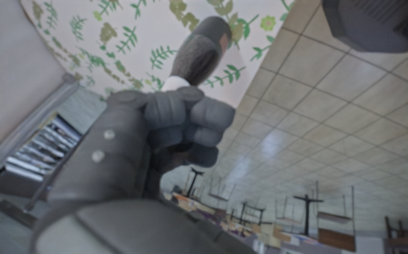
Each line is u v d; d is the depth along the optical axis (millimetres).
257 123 1664
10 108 494
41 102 608
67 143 5383
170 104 78
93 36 426
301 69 1036
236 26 284
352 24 557
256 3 244
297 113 1359
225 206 7661
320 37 844
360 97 1029
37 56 535
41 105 595
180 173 5009
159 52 397
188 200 3710
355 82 964
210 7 272
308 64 991
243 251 71
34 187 5384
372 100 1010
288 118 1446
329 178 2060
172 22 319
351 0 503
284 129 1589
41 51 543
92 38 434
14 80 485
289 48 956
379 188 1828
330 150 1593
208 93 460
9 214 387
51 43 521
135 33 373
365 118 1142
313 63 974
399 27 495
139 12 324
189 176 4900
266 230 7096
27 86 530
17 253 2344
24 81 517
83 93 2641
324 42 856
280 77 1142
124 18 347
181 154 111
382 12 490
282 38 925
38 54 536
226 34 260
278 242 6489
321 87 1084
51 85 618
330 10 577
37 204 5198
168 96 80
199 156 110
